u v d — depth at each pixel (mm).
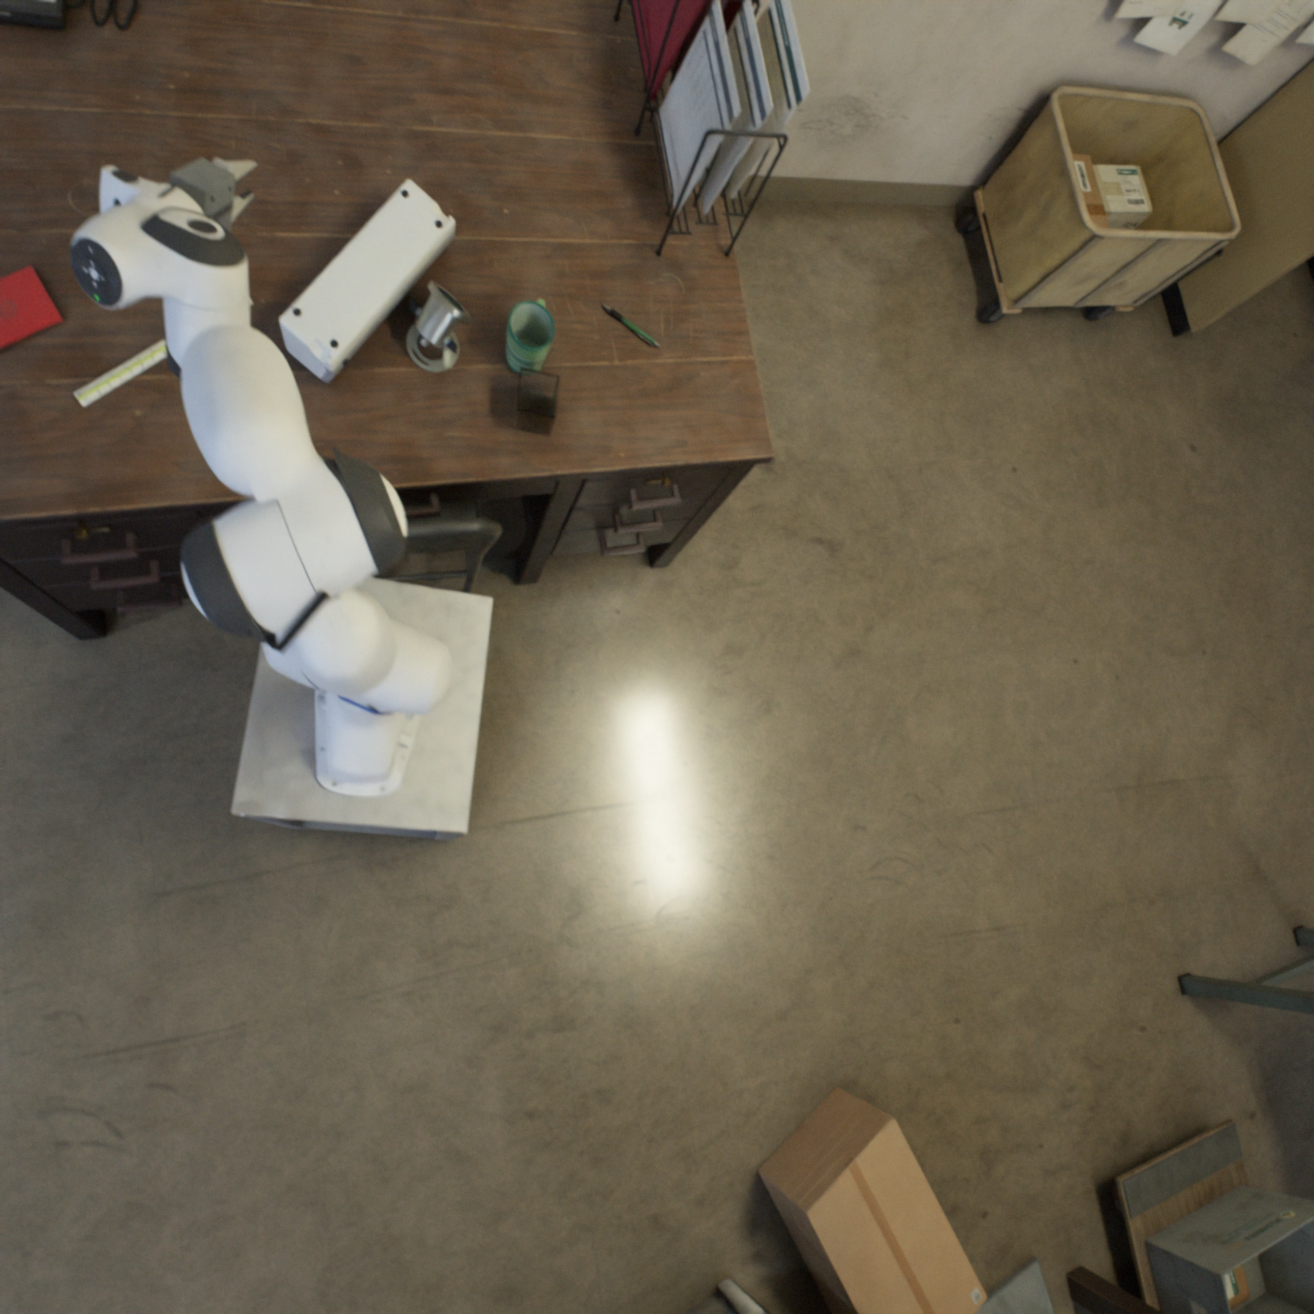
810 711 2595
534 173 1779
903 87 2608
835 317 2946
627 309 1783
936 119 2776
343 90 1677
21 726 1934
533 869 2233
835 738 2604
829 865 2509
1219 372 3539
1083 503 3139
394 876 2121
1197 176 2964
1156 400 3380
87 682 1995
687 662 2497
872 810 2593
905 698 2715
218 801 2031
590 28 1903
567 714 2349
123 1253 1793
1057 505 3096
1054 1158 2546
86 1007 1864
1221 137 3215
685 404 1781
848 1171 2029
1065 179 2671
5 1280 1716
